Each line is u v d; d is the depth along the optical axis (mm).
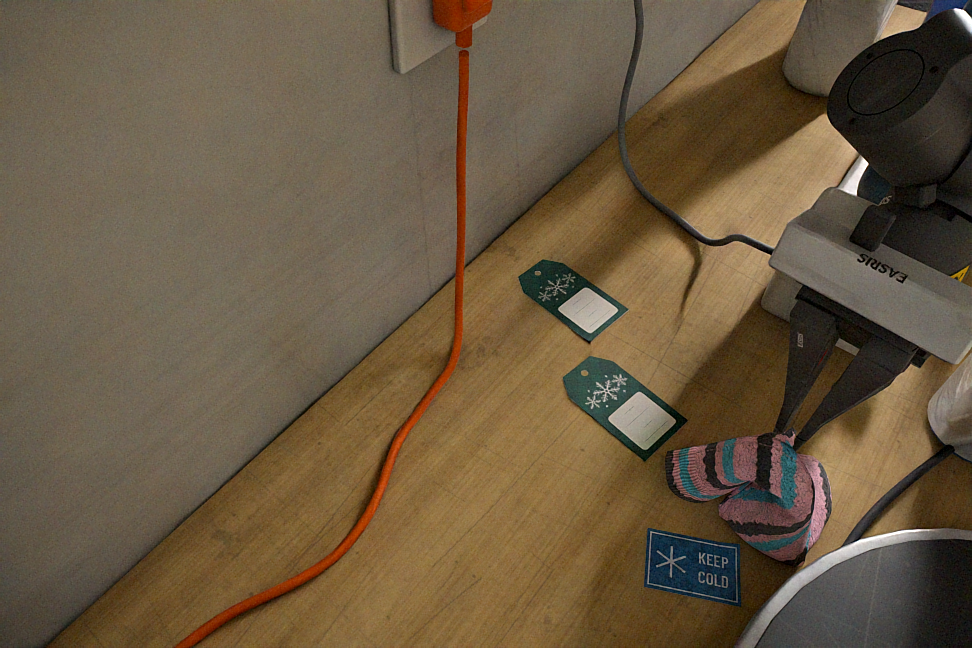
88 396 362
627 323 596
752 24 922
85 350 346
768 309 594
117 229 328
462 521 481
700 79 836
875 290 320
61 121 283
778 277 569
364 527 471
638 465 512
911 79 336
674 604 450
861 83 357
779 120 788
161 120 319
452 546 470
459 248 543
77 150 294
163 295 369
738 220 682
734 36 901
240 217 387
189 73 319
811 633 398
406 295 577
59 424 355
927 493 505
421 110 472
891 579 418
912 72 337
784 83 836
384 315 564
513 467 508
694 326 596
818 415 420
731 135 768
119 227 328
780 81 839
